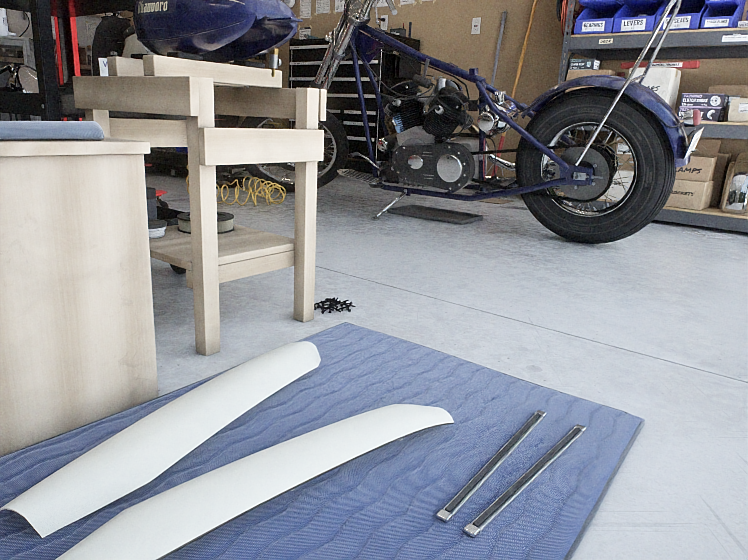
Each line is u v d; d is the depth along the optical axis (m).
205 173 1.104
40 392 0.852
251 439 0.888
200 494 0.682
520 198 3.989
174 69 1.146
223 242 1.359
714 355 1.348
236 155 1.130
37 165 0.783
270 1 1.109
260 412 0.970
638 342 1.406
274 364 1.033
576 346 1.360
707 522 0.769
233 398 0.918
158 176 4.182
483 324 1.475
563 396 1.080
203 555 0.653
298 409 0.983
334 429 0.826
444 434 0.927
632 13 3.371
